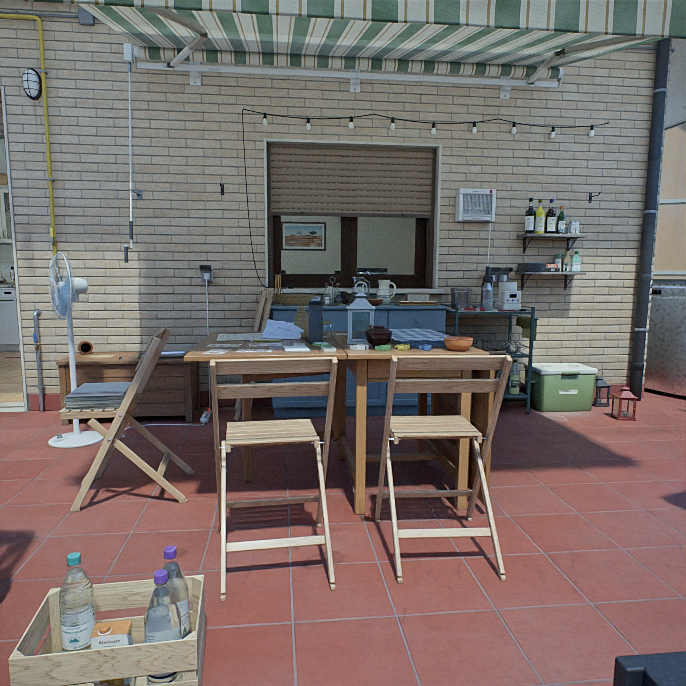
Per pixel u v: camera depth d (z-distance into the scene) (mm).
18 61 3925
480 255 4498
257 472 2982
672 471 3036
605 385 4497
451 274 4487
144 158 4107
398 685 1449
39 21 3853
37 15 3877
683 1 1799
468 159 4374
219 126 4135
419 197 4453
